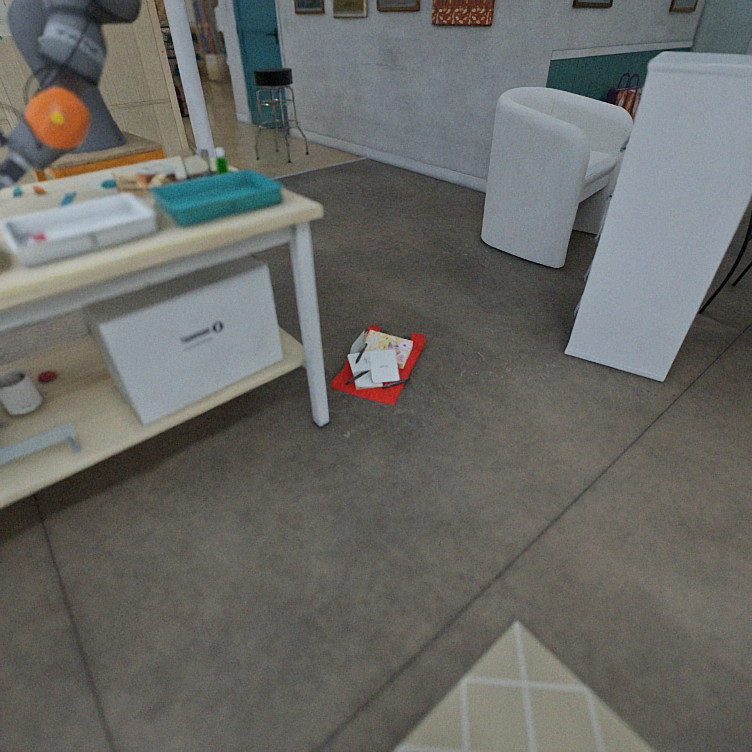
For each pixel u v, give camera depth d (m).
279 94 4.316
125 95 2.662
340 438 1.644
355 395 1.825
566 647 1.095
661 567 1.247
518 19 3.011
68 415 1.335
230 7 5.465
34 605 1.187
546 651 1.084
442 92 3.703
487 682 1.036
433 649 1.097
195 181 1.247
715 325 2.186
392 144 4.373
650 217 1.572
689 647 1.087
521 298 2.409
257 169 4.441
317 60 4.692
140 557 1.293
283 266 2.747
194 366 1.322
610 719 0.975
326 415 1.672
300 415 1.740
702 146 1.394
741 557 1.264
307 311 1.380
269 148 5.116
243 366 1.442
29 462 1.196
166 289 1.225
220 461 1.568
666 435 1.631
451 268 2.694
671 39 3.795
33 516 1.402
